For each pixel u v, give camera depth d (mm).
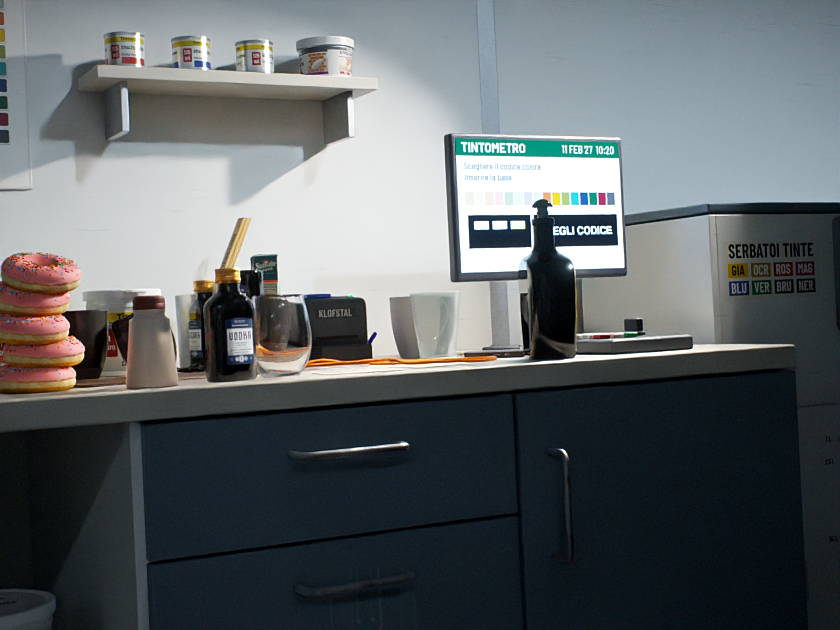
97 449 1626
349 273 2327
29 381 1517
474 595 1673
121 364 1939
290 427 1560
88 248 2108
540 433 1729
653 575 1810
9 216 2050
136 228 2146
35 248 2068
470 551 1672
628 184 2628
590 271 2188
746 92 2785
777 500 1922
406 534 1629
